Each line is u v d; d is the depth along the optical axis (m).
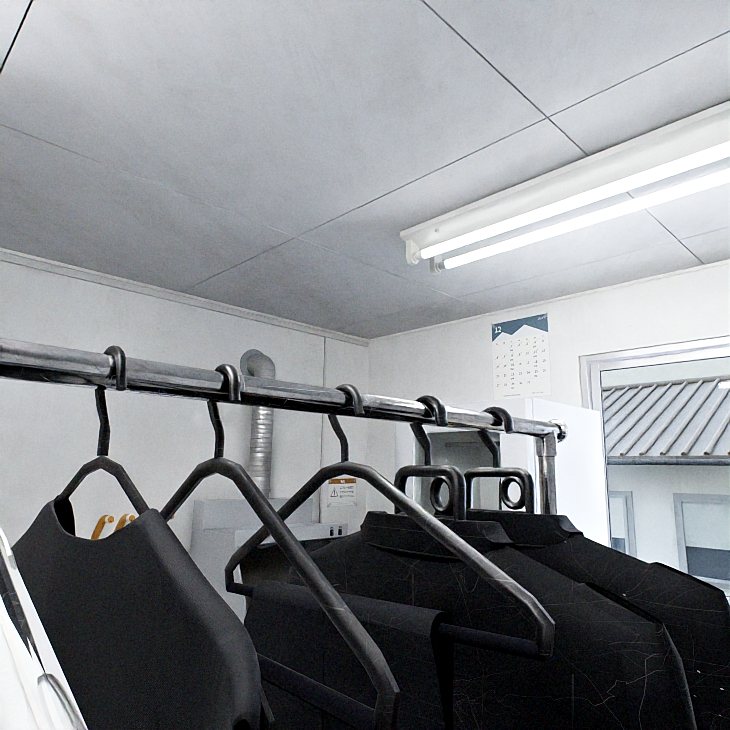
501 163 1.455
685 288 2.171
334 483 3.113
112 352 0.394
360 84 1.167
